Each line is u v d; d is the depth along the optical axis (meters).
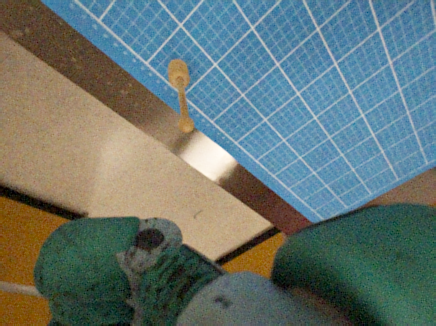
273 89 0.318
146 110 0.308
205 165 0.384
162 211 1.855
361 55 0.311
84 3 0.230
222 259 2.446
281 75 0.308
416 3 0.284
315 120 0.363
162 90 0.292
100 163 1.477
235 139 0.358
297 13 0.266
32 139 1.308
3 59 1.063
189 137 0.345
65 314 0.077
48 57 0.255
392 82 0.345
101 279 0.063
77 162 1.445
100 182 1.570
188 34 0.260
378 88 0.347
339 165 0.437
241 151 0.375
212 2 0.246
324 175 0.448
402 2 0.280
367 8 0.277
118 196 1.675
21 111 1.209
